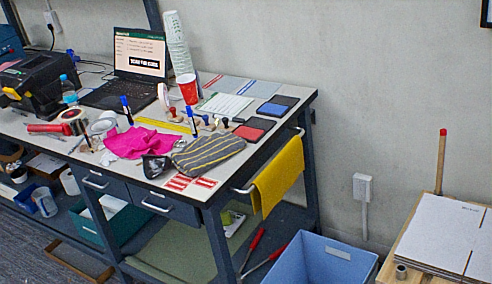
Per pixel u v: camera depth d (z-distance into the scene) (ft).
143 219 7.536
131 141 5.615
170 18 5.899
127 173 5.103
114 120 5.819
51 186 8.901
